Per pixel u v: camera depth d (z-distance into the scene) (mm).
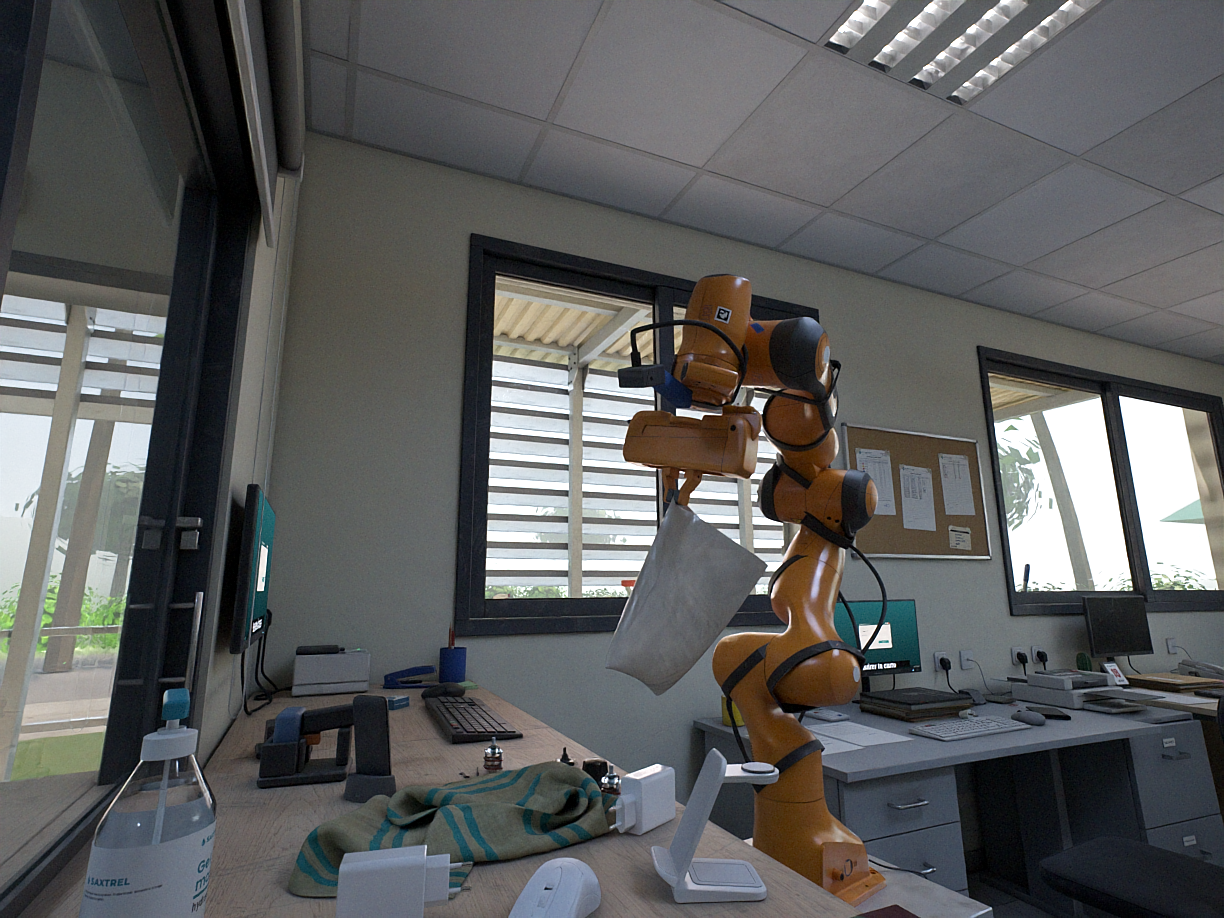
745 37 1772
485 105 2013
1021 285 3254
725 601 811
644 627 766
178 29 808
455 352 2195
